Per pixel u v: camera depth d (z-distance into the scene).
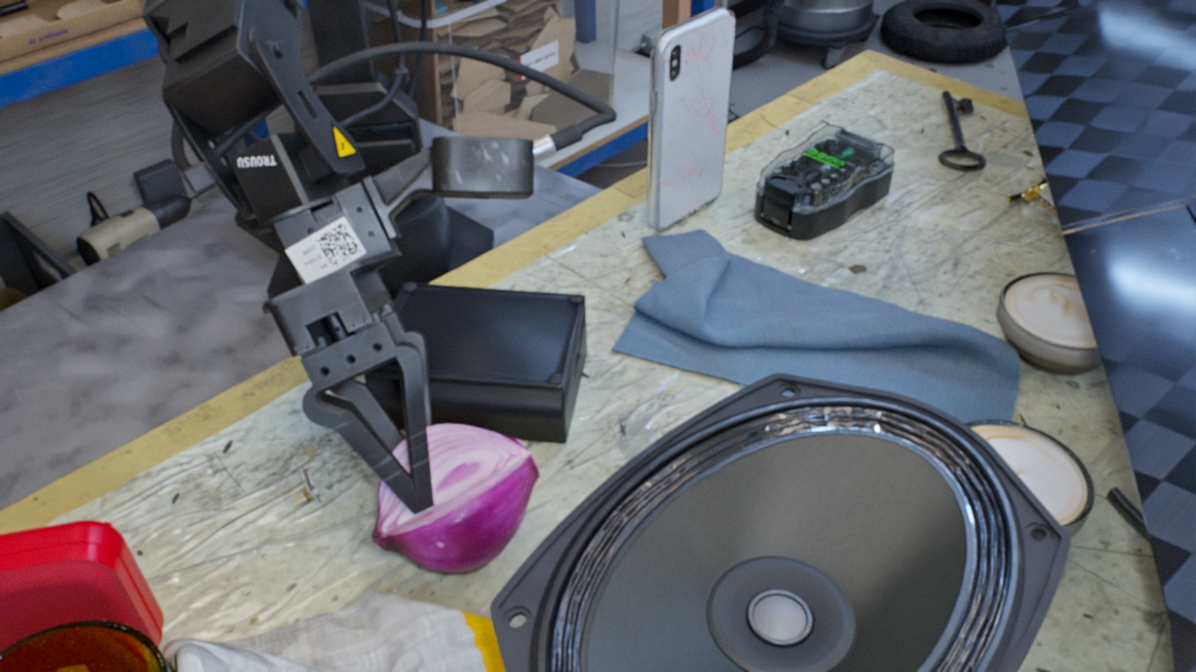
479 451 0.471
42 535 0.393
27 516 0.509
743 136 0.806
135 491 0.522
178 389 0.808
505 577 0.475
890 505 0.406
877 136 0.803
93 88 1.781
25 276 1.709
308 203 0.440
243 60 0.425
